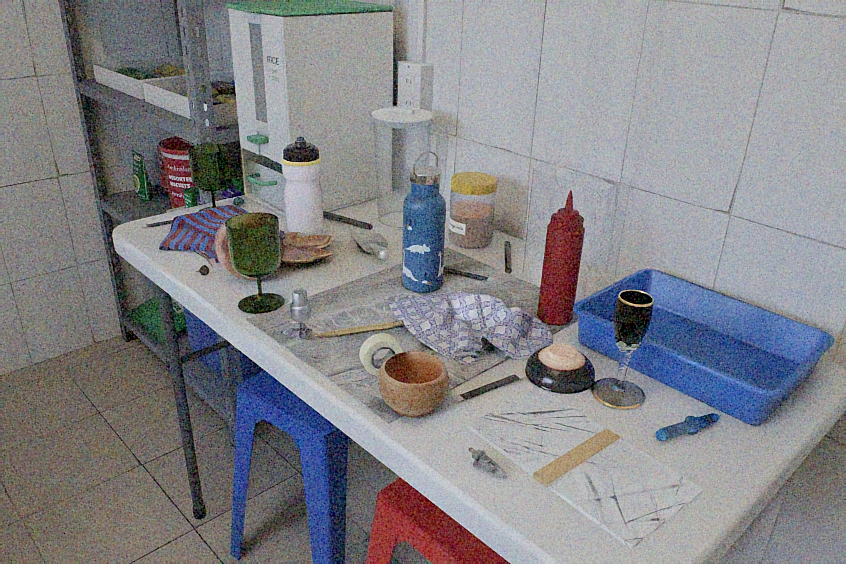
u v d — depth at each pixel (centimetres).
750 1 95.7
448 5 136.5
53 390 211.1
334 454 128.6
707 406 88.6
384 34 141.7
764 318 100.1
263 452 188.6
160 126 164.2
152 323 223.9
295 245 129.2
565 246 99.7
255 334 101.6
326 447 126.5
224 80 190.8
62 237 215.9
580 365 91.2
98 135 212.7
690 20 102.6
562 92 122.9
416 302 111.0
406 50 148.9
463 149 145.0
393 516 109.4
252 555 156.8
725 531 69.6
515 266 125.8
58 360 226.0
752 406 83.8
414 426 83.3
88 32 200.6
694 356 98.8
